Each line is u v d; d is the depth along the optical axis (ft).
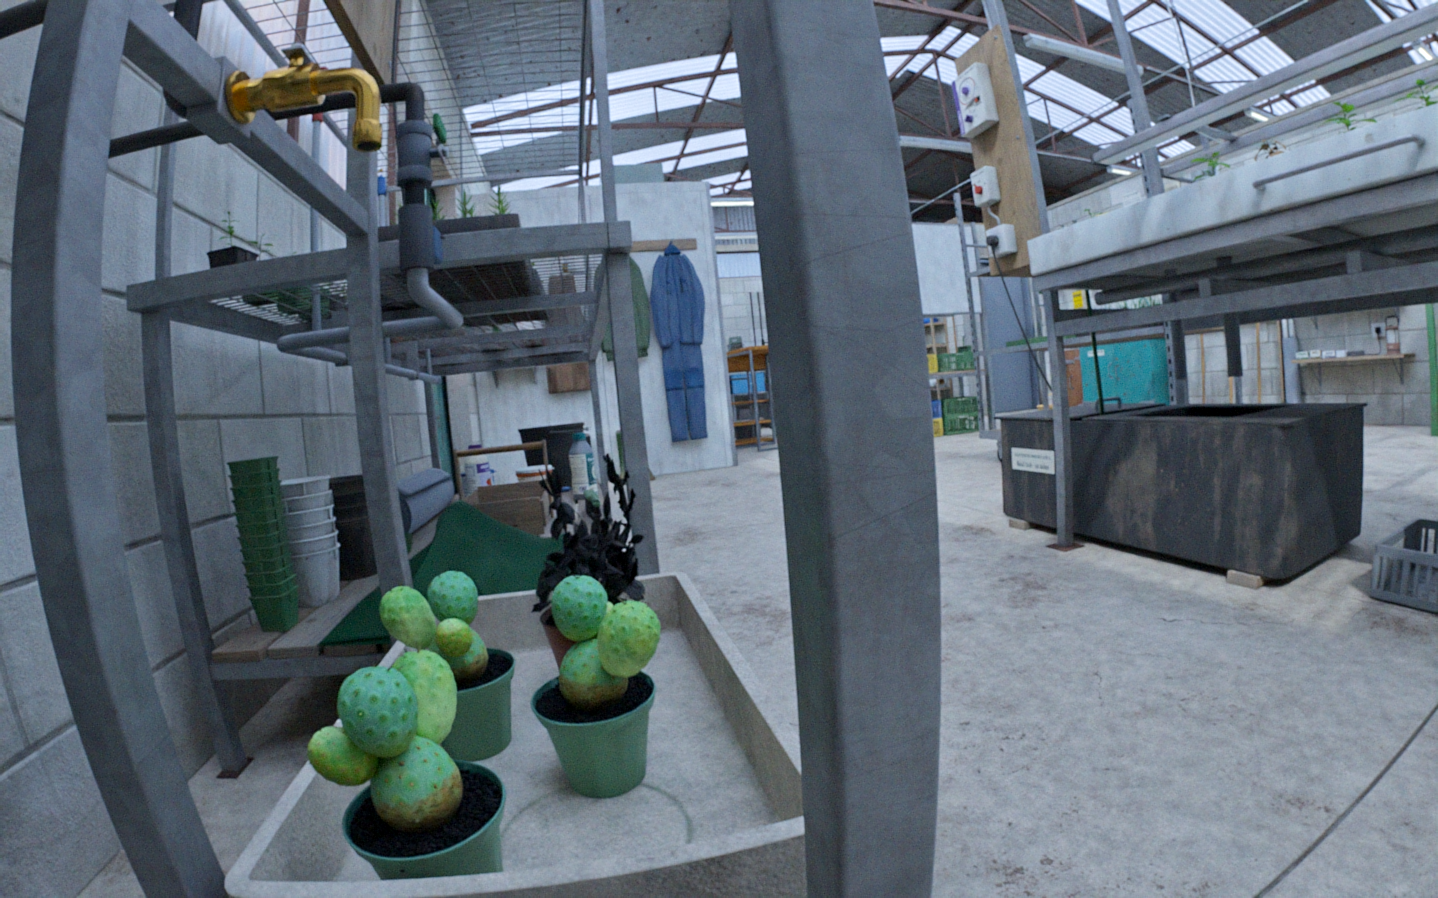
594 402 8.706
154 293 2.205
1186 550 3.969
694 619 2.192
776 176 0.494
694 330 14.286
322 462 4.842
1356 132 1.978
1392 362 8.154
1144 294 4.409
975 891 1.598
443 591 1.573
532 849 1.198
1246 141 3.885
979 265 16.663
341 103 1.965
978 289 16.725
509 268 3.290
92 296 0.695
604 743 1.365
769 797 1.332
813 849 0.570
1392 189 1.896
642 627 1.356
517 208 13.670
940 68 18.830
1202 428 3.774
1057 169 24.422
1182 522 4.005
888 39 16.685
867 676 0.491
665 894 0.845
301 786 1.031
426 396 8.166
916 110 22.103
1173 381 6.515
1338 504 3.310
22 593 1.509
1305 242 2.799
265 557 2.682
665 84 15.657
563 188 13.895
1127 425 4.527
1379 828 1.169
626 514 1.952
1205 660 2.657
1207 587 3.578
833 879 0.513
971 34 16.567
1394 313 7.973
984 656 3.343
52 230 0.604
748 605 4.848
